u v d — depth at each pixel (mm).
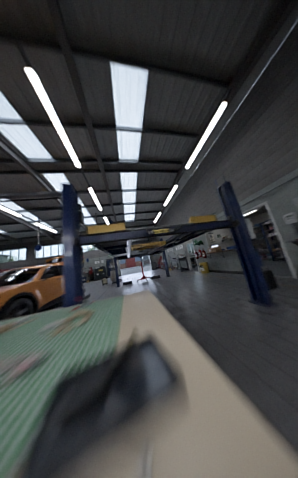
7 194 3372
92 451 151
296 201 2145
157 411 195
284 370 761
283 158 2335
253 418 172
